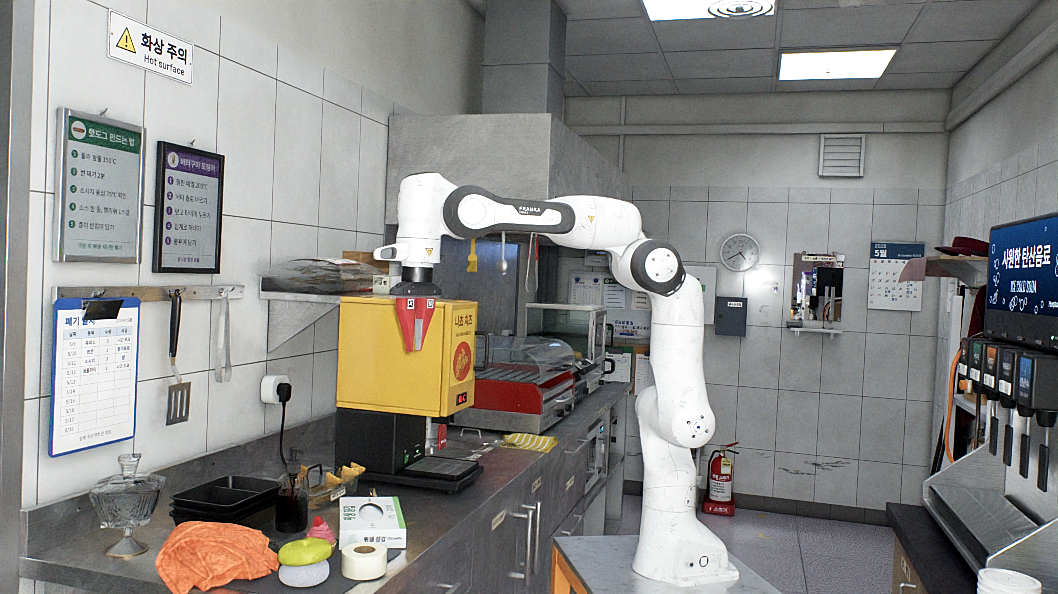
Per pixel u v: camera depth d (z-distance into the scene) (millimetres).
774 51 4161
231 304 2100
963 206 4362
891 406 4905
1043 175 3149
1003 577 1414
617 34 3997
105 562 1506
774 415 5106
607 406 3659
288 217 2333
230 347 2105
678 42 4090
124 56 1704
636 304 5341
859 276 4947
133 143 1728
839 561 4268
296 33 2325
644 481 1686
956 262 3859
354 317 2115
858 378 4957
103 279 1684
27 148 1492
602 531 3868
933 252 4824
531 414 2816
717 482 5040
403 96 3033
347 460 2128
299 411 2444
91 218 1632
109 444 1723
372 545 1533
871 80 4675
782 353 5086
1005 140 3668
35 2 1494
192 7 1901
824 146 4980
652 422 1657
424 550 1644
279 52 2249
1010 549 1511
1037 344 1663
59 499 1588
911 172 4853
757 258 5084
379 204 2887
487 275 4071
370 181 2811
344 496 2000
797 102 5038
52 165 1548
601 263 5323
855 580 4003
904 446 4887
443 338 2053
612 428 4331
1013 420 2007
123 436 1731
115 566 1488
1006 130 3660
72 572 1480
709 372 5221
